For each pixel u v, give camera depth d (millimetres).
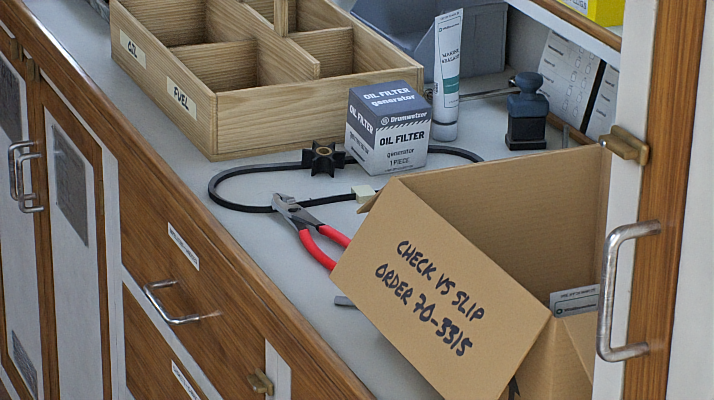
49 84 2640
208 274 2070
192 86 2159
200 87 2132
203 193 2057
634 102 1171
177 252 2170
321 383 1691
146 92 2340
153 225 2248
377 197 1747
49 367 2934
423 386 1663
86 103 2333
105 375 2594
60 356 2865
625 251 1209
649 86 1154
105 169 2420
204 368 2140
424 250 1597
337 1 2723
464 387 1480
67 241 2702
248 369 1988
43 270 2871
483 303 1504
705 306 1138
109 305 2511
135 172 2169
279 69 2264
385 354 1718
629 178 1191
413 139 2111
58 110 2613
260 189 2070
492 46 2426
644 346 1199
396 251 1629
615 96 2180
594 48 1936
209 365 2120
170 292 2224
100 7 2605
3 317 3229
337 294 1831
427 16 2591
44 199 2783
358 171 2124
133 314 2401
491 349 1473
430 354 1531
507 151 2190
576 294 1483
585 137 2212
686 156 1127
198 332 2140
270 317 1796
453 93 2190
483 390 1460
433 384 1512
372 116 2079
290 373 1865
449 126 2205
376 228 1667
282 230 1969
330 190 2071
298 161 2128
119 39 2419
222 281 1921
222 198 2029
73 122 2542
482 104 2335
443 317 1538
